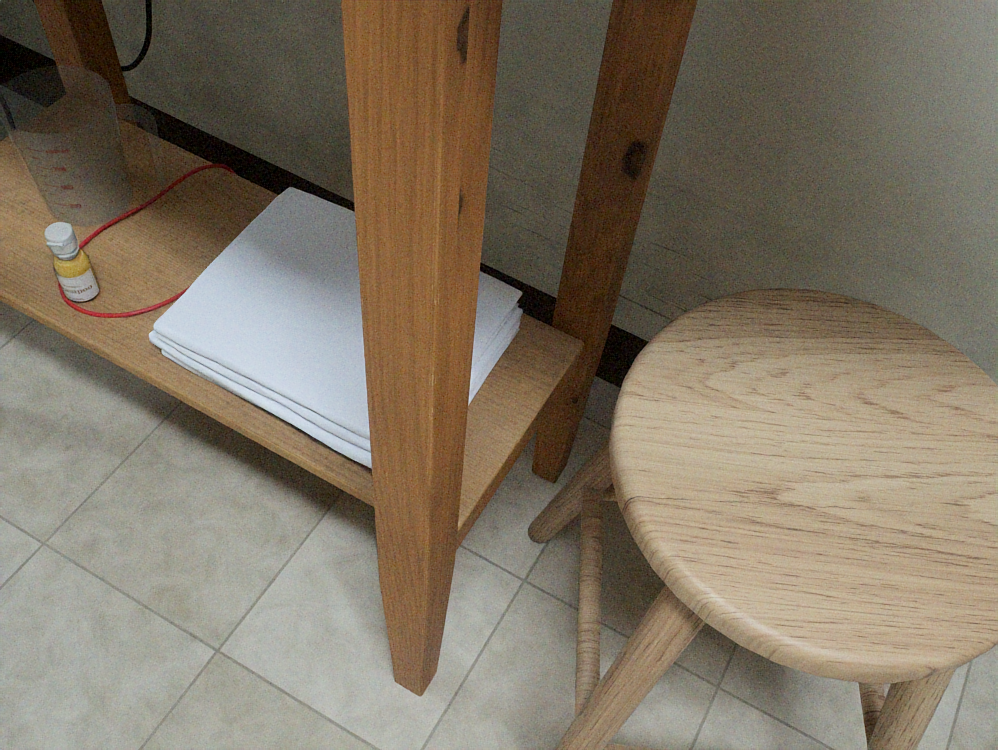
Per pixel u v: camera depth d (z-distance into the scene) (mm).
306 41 1048
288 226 867
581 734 742
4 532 1019
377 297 472
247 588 1007
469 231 447
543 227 1070
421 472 585
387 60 356
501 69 941
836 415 644
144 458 1085
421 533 650
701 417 632
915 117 767
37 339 1167
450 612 1011
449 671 974
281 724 930
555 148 979
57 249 804
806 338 680
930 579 577
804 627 550
